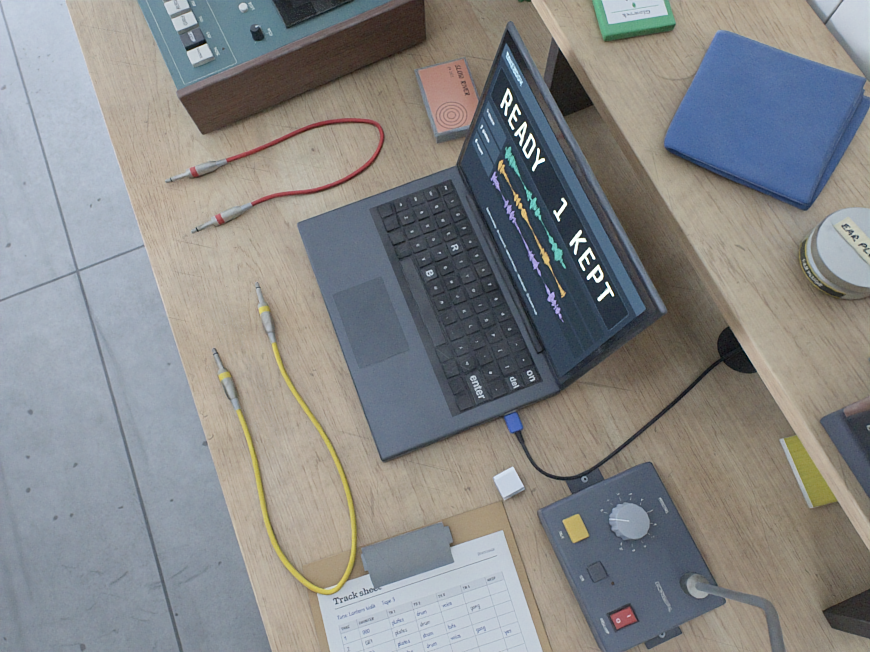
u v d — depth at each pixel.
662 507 0.631
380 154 0.815
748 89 0.565
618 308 0.547
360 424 0.711
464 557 0.660
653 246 0.762
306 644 0.645
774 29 0.602
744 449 0.687
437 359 0.710
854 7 0.576
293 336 0.745
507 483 0.670
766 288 0.525
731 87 0.566
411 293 0.735
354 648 0.638
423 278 0.740
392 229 0.759
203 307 0.760
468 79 0.823
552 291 0.645
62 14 1.874
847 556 0.651
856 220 0.508
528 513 0.675
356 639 0.641
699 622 0.638
